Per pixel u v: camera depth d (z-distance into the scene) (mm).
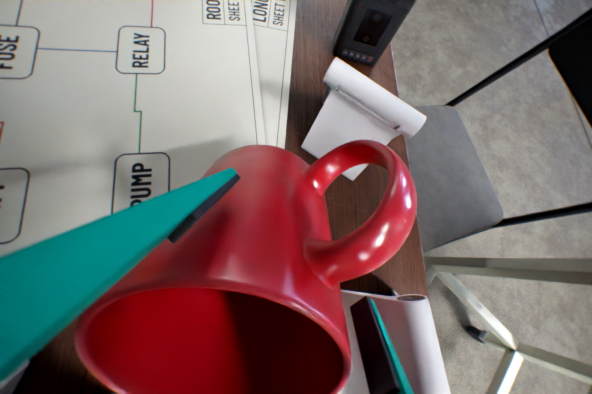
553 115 1482
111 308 72
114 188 197
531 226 1207
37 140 196
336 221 231
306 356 96
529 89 1506
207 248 59
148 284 51
